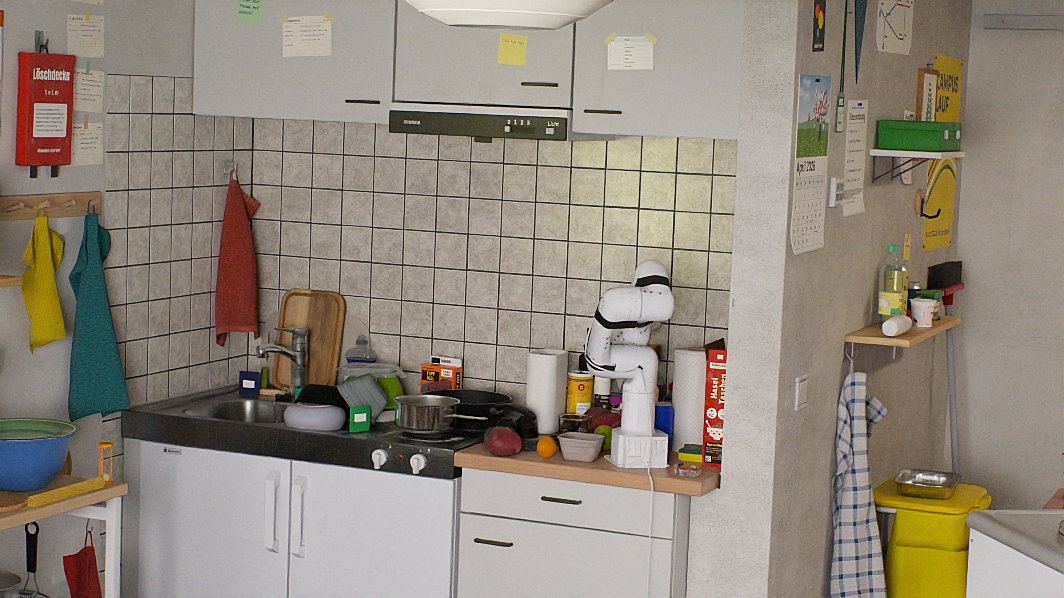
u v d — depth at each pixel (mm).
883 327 4951
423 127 4914
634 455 4522
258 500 4887
